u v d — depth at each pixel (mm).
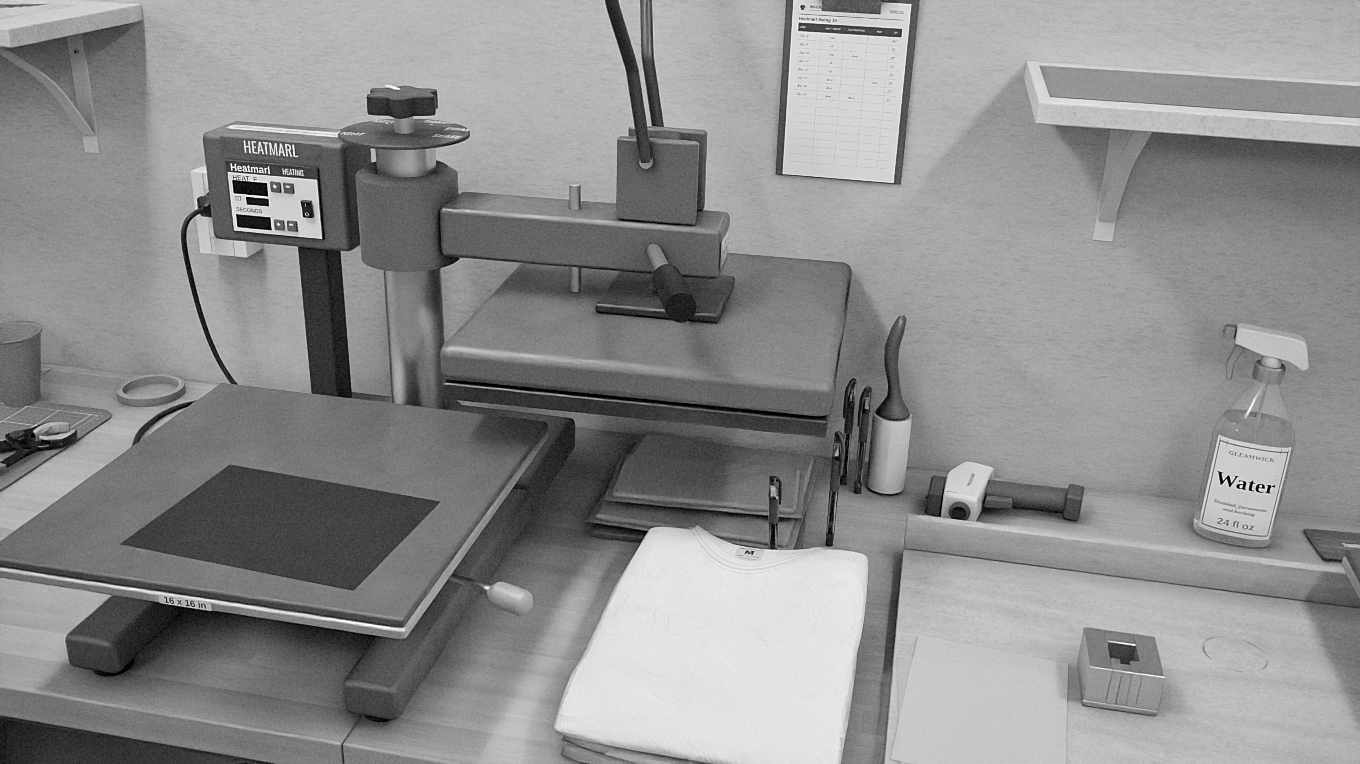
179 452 1311
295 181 1493
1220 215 1501
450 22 1600
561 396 1298
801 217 1606
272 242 1537
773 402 1257
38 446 1633
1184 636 1308
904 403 1578
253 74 1682
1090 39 1455
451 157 1671
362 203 1424
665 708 1111
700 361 1282
